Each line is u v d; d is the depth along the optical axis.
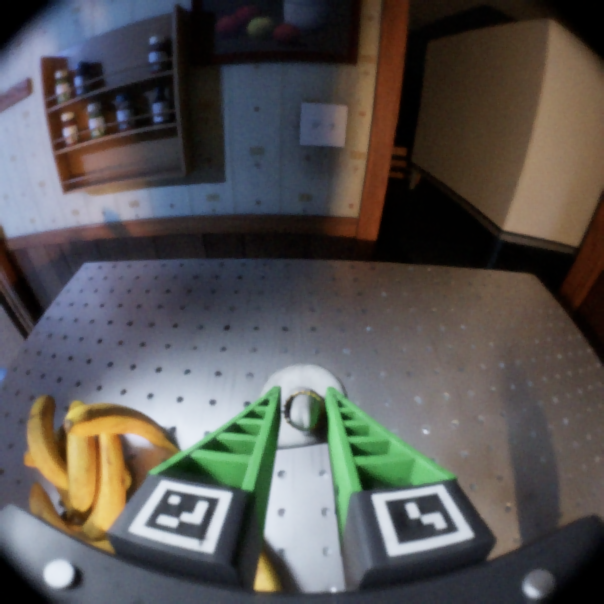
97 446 0.242
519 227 0.955
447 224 3.176
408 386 0.407
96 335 0.450
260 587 0.173
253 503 0.052
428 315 0.534
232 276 0.606
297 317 0.517
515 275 0.683
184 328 0.482
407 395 0.395
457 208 2.765
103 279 0.586
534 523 0.211
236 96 0.552
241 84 0.532
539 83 0.555
